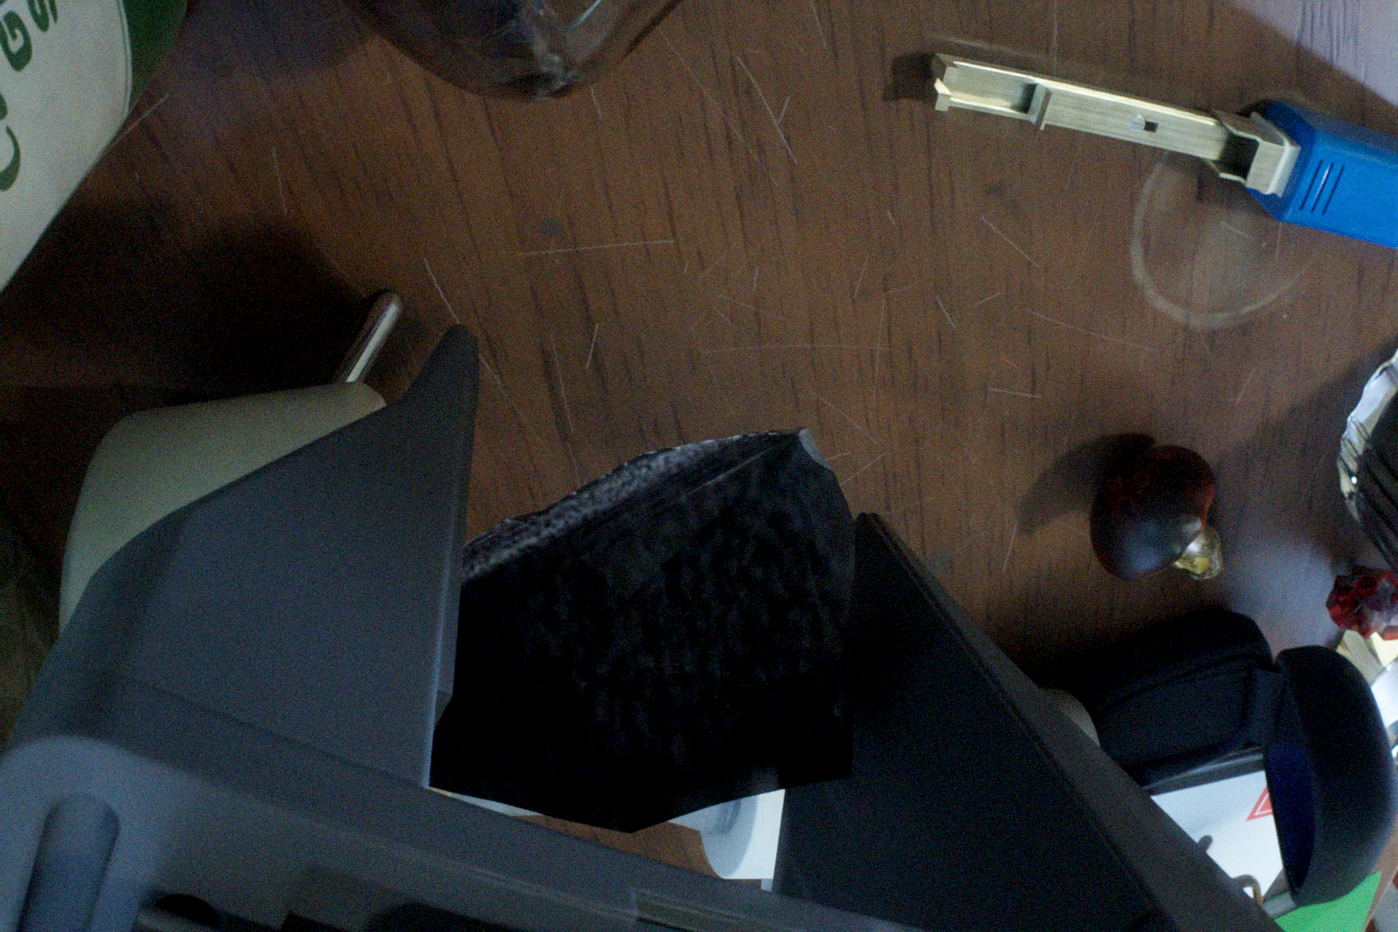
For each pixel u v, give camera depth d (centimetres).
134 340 22.9
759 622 12.0
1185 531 26.0
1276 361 27.6
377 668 6.5
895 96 22.0
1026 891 10.0
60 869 5.3
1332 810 27.5
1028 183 23.6
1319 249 25.6
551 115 21.4
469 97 20.9
